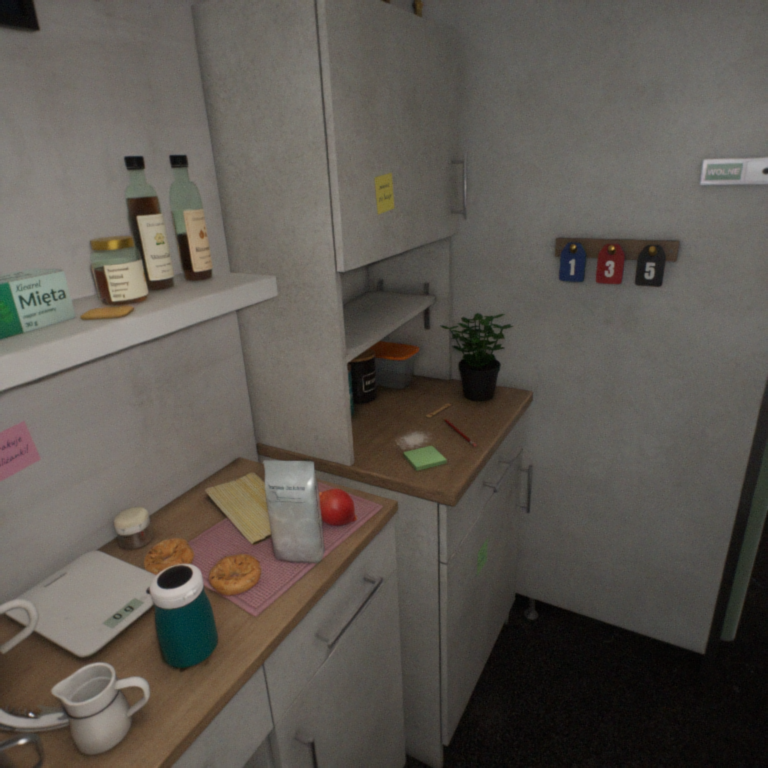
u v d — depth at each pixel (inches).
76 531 40.50
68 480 39.38
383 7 43.41
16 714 29.46
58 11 34.32
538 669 71.71
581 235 58.60
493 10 55.30
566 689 68.88
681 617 68.27
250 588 36.97
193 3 42.61
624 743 62.33
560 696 68.03
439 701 56.41
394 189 49.00
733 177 50.44
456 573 52.37
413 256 65.90
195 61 43.53
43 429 37.29
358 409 62.53
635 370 60.71
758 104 47.98
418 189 52.96
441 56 53.10
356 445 54.68
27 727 28.37
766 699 66.50
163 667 31.83
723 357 56.09
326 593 38.78
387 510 45.06
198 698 29.88
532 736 63.54
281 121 41.97
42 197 35.09
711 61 48.51
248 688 32.51
